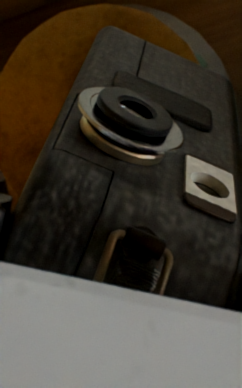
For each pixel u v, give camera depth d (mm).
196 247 116
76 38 266
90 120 122
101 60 166
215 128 159
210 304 115
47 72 270
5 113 274
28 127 272
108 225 113
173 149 126
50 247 112
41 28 271
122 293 76
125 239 109
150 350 65
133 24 260
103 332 66
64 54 268
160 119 129
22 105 272
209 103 172
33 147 271
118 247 113
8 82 274
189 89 174
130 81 157
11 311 65
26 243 112
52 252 112
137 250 110
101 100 126
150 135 124
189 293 114
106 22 263
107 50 173
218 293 115
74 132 127
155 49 191
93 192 115
